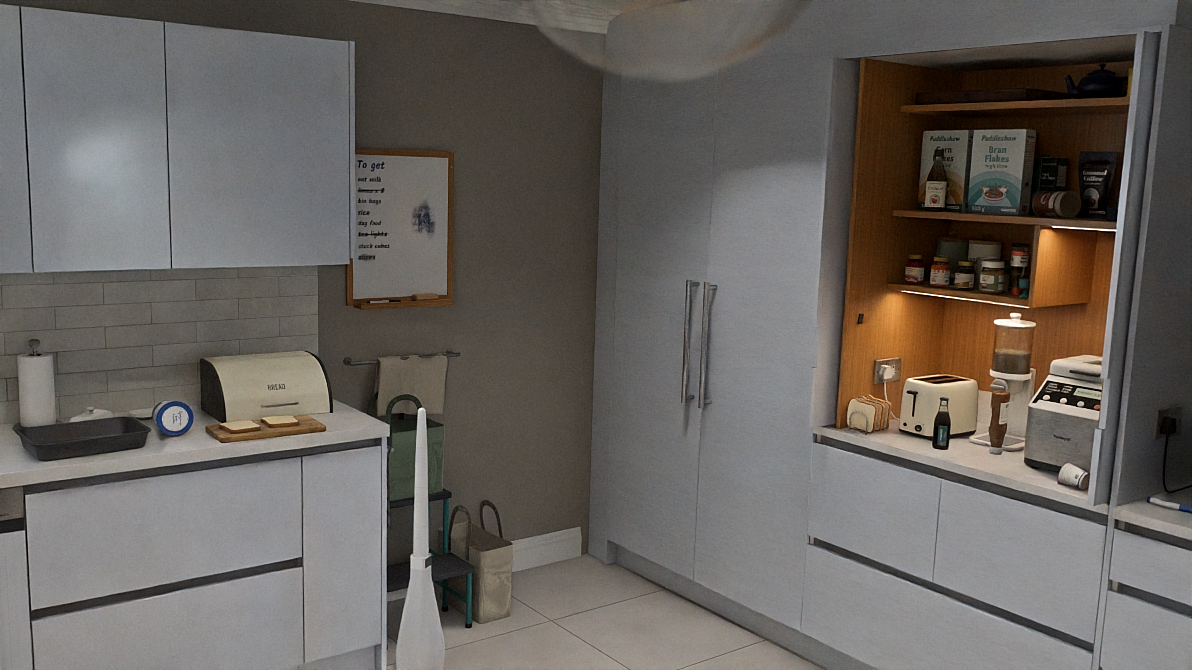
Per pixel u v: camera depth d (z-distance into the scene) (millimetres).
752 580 4088
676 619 4281
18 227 3066
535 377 4672
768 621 4118
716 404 4183
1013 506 3171
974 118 3847
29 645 3010
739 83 3964
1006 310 3797
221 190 3398
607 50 4634
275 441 3344
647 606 4400
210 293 3760
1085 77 3274
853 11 3557
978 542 3276
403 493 4106
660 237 4387
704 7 4129
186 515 3228
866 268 3695
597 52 4626
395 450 4056
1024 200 3479
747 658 3953
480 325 4463
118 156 3200
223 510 3295
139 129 3225
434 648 3029
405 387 4207
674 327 4355
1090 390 3188
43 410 3349
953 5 3253
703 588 4411
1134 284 2838
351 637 3628
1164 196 2835
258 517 3367
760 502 4024
